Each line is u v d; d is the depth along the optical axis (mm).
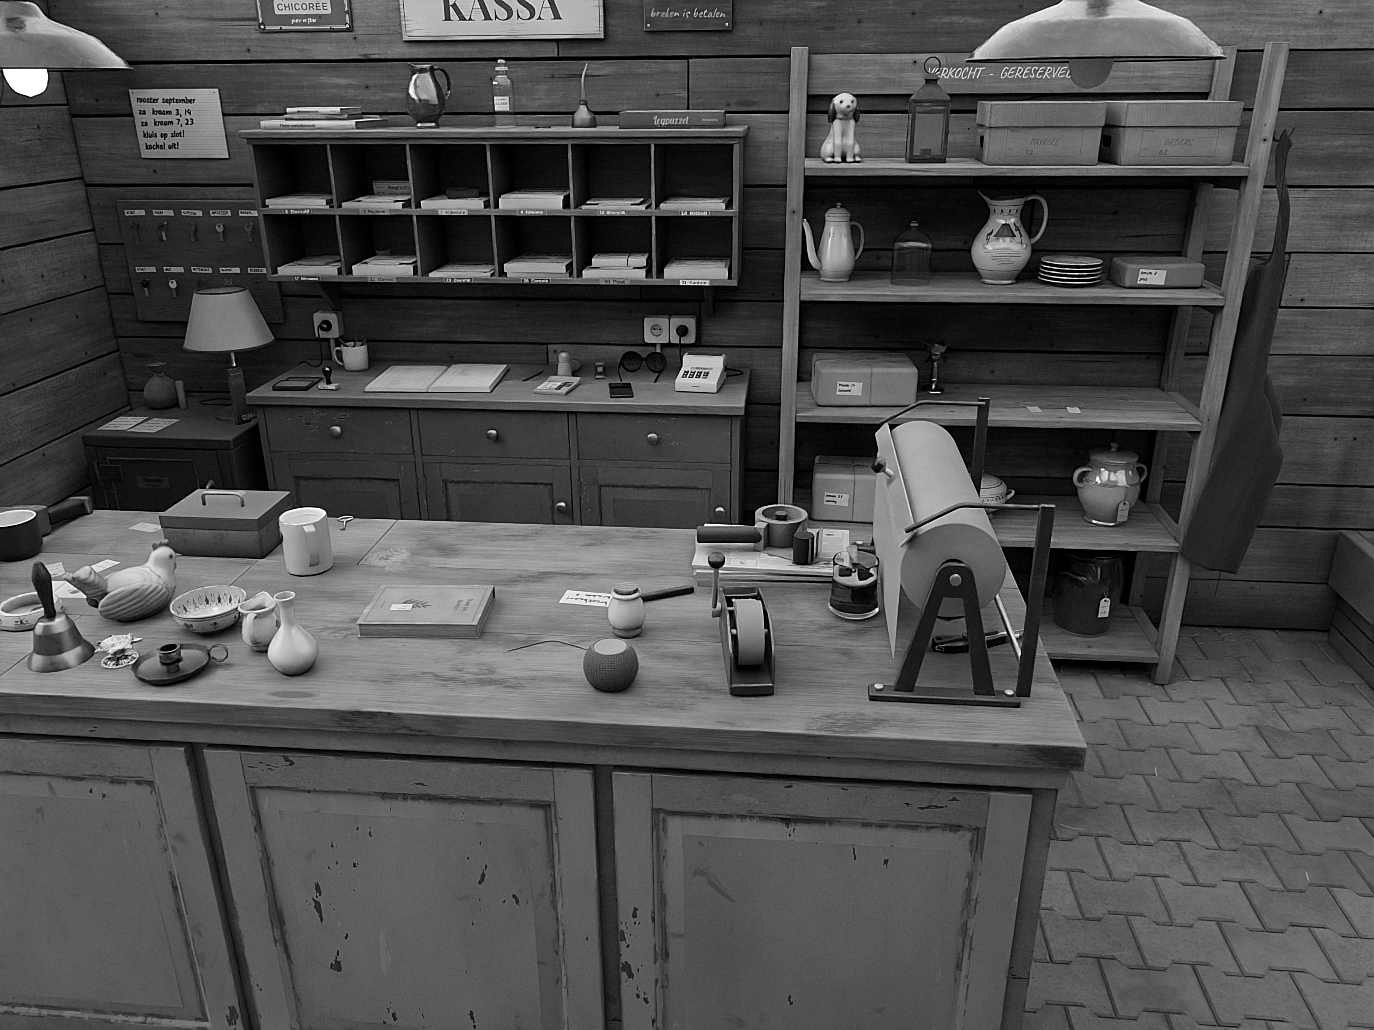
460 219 3460
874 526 2031
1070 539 3265
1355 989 2256
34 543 2097
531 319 3569
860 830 1603
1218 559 3148
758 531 1998
